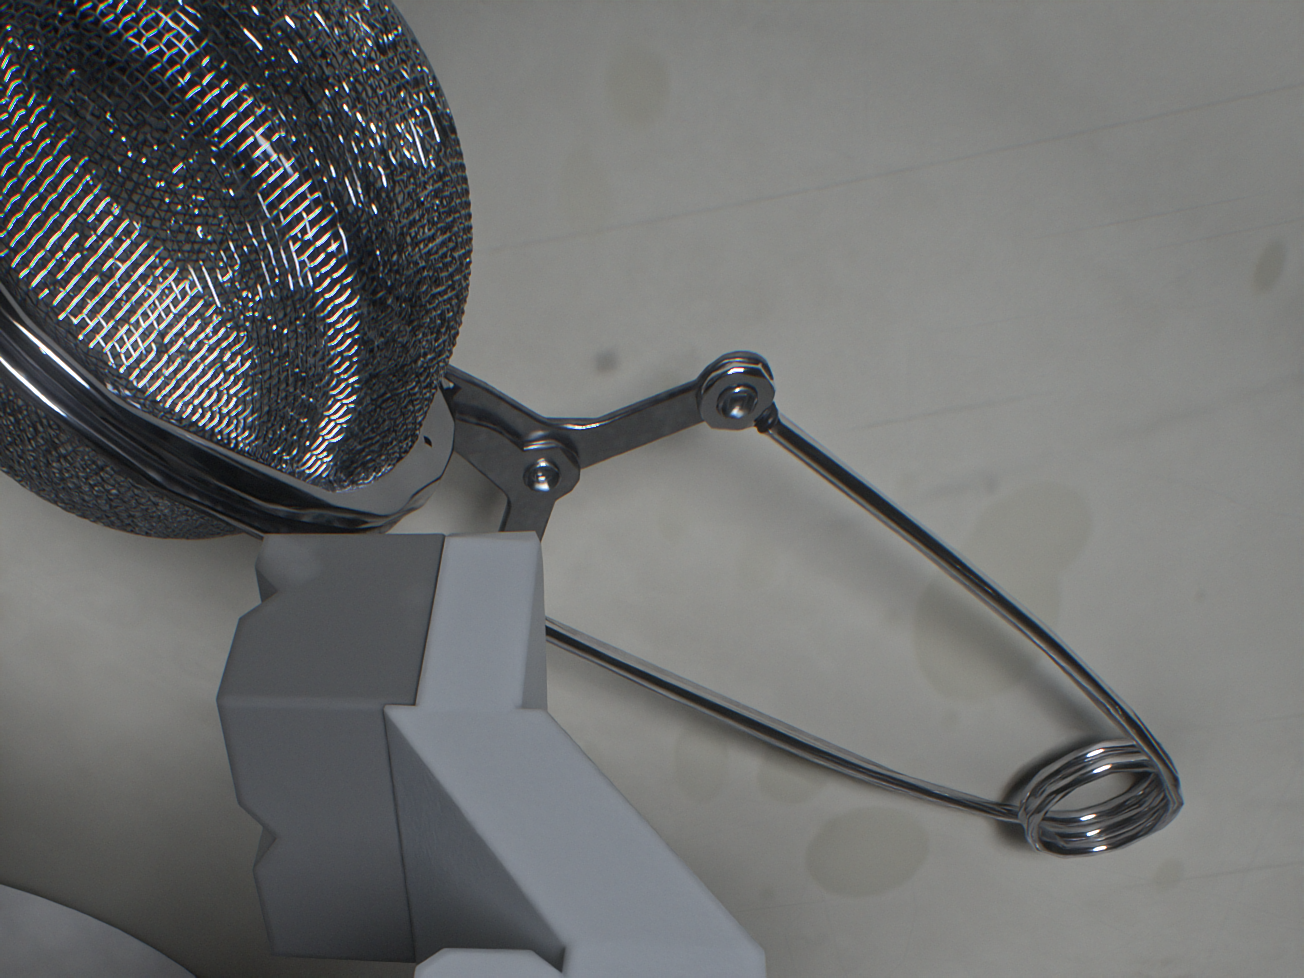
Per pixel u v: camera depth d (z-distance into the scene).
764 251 0.163
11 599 0.194
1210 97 0.155
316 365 0.119
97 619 0.197
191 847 0.231
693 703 0.192
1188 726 0.221
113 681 0.205
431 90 0.125
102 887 0.237
